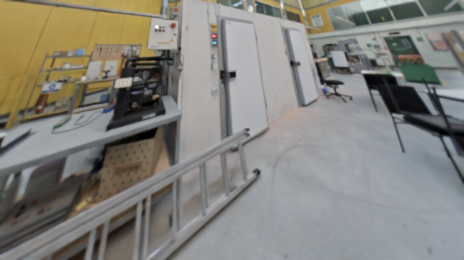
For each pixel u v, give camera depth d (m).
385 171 1.285
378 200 1.043
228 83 1.842
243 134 1.432
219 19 2.243
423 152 1.494
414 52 7.386
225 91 1.897
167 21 1.574
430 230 0.862
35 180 0.960
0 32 2.940
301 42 3.592
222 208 1.034
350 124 2.107
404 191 1.100
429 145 1.595
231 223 0.940
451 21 6.489
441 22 6.711
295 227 0.904
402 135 1.795
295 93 2.934
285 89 2.774
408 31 7.540
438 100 1.171
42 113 2.859
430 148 1.548
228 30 2.145
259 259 0.771
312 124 2.153
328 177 1.248
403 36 7.744
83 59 4.394
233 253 0.798
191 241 0.857
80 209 0.886
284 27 3.503
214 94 1.778
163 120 1.102
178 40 1.797
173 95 1.799
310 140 1.772
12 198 0.909
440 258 0.747
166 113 1.219
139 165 1.036
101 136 0.899
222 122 1.733
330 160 1.439
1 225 0.745
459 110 2.407
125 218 0.845
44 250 0.611
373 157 1.455
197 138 1.531
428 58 6.907
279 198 1.087
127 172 1.006
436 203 1.008
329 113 2.500
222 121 1.737
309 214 0.973
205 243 0.846
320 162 1.419
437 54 6.705
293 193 1.121
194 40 1.883
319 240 0.838
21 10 3.255
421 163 1.356
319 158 1.472
